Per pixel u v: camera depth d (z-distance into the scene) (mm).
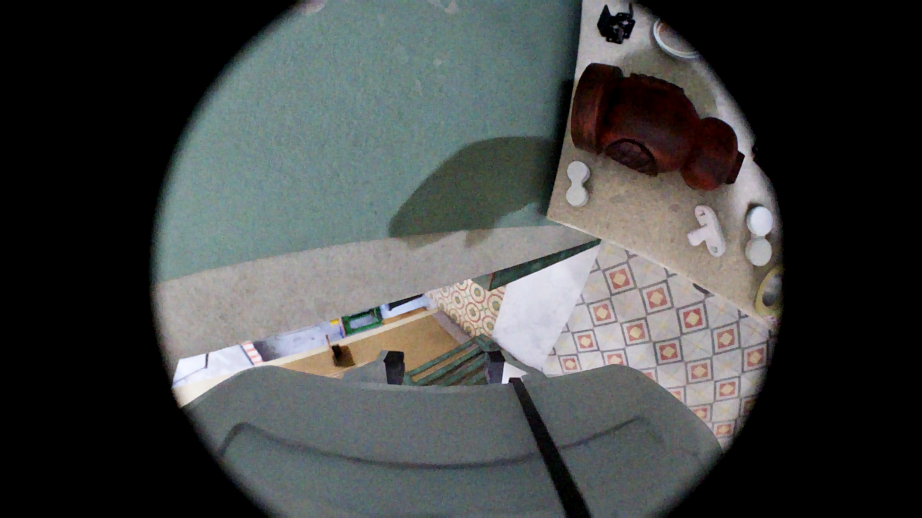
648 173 131
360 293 155
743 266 93
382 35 72
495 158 186
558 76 185
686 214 136
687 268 145
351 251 135
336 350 1230
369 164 115
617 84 107
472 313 1643
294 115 70
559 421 53
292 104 66
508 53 130
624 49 117
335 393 60
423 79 106
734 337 383
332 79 72
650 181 159
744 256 91
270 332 108
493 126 165
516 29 118
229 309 81
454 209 182
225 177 57
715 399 416
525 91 167
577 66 168
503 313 1387
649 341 699
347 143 99
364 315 3569
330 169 100
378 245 149
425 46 91
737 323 376
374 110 99
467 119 145
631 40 105
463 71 119
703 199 118
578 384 72
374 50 75
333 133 90
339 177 106
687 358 553
